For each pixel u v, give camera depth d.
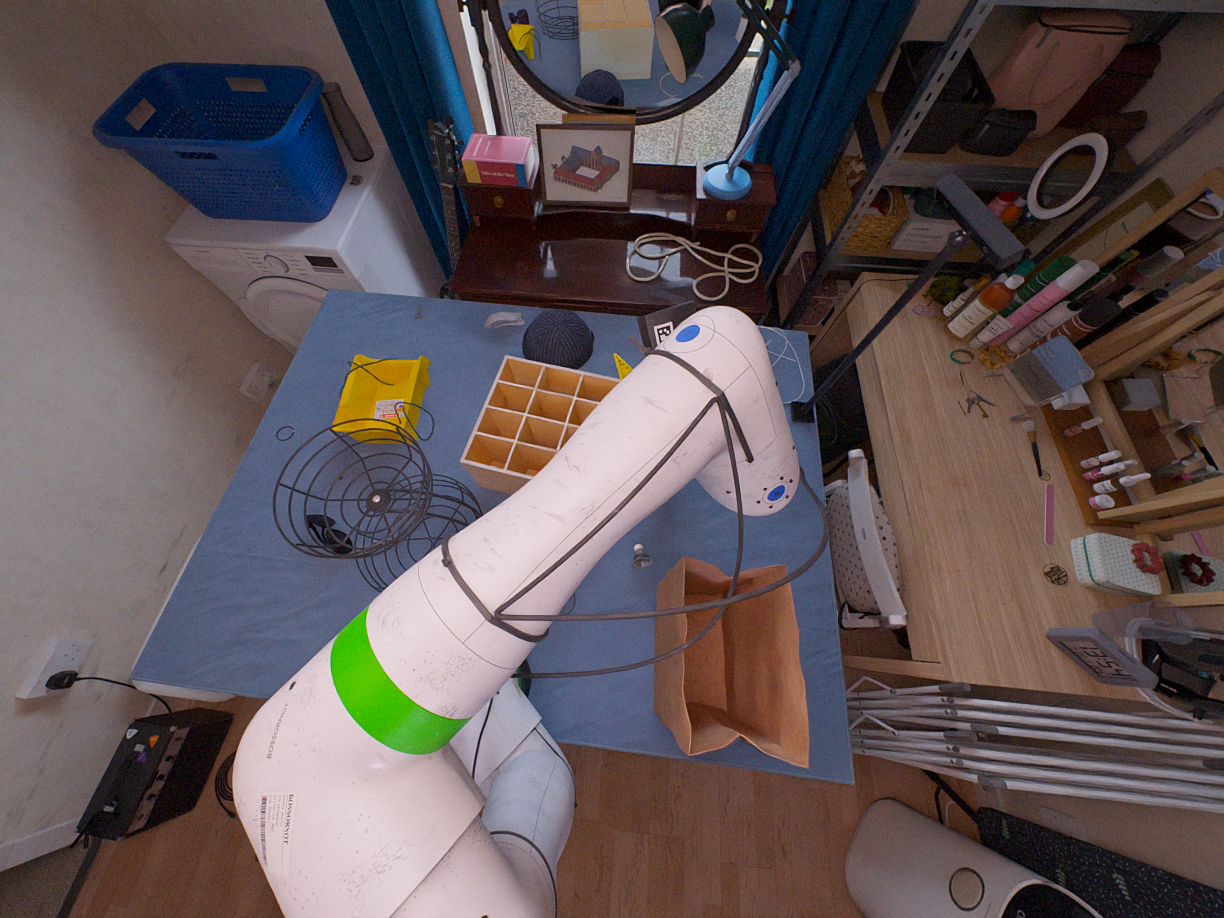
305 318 1.579
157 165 1.169
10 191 1.026
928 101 0.986
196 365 1.507
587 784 1.427
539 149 1.255
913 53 1.137
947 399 1.172
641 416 0.302
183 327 1.452
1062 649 0.902
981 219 0.584
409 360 1.137
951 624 0.932
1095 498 1.014
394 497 0.675
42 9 1.054
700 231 1.418
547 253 1.378
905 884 1.100
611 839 1.367
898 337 1.262
